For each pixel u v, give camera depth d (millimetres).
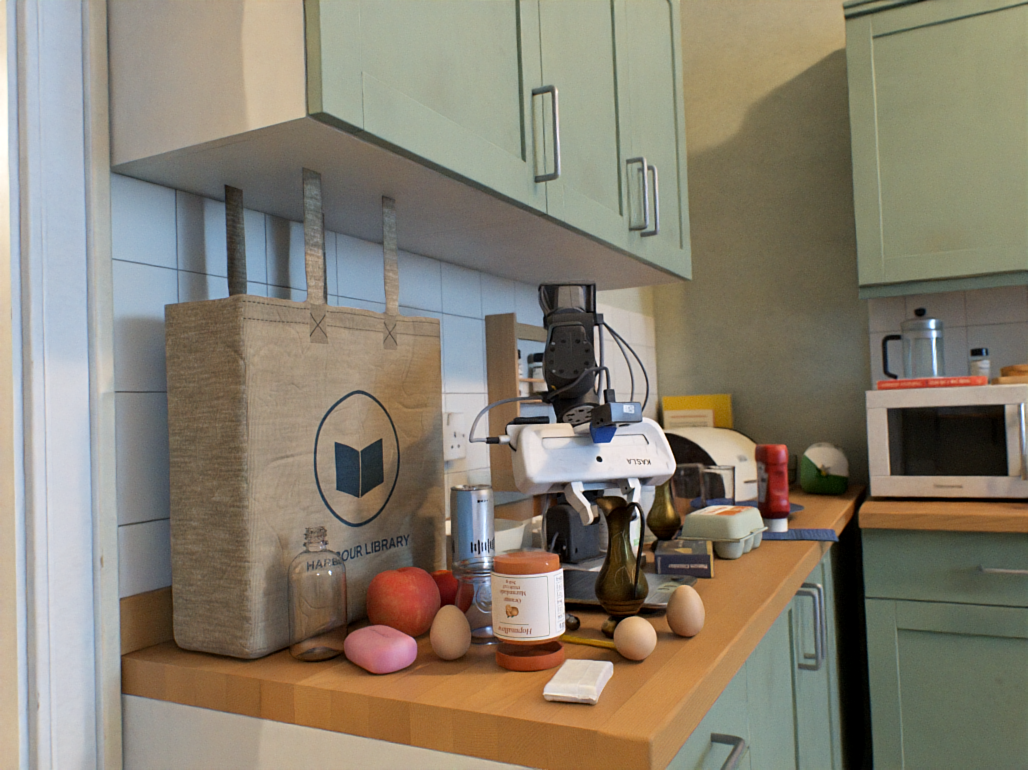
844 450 2431
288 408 912
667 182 1819
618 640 807
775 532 1565
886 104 2103
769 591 1093
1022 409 1813
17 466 828
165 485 976
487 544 1068
